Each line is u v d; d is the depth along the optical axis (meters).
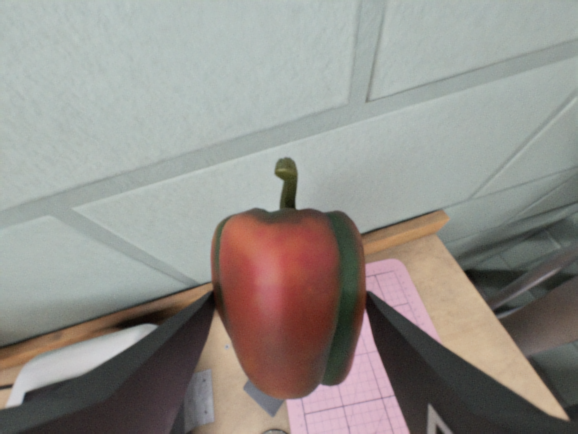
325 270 0.082
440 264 0.357
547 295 0.362
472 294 0.330
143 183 0.162
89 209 0.167
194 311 0.092
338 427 0.276
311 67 0.126
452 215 0.398
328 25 0.112
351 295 0.096
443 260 0.359
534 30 0.143
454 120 0.194
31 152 0.123
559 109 0.224
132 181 0.158
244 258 0.081
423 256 0.366
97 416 0.054
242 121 0.142
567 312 0.341
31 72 0.096
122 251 0.223
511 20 0.134
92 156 0.134
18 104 0.104
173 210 0.193
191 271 0.299
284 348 0.080
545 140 0.264
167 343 0.076
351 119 0.165
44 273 0.216
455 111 0.186
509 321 0.441
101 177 0.148
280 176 0.082
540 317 0.382
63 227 0.175
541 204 0.493
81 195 0.156
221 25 0.101
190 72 0.112
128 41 0.097
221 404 0.305
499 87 0.177
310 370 0.083
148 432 0.069
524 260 0.854
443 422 0.058
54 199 0.153
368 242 0.338
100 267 0.234
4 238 0.168
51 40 0.090
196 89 0.119
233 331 0.089
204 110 0.130
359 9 0.110
